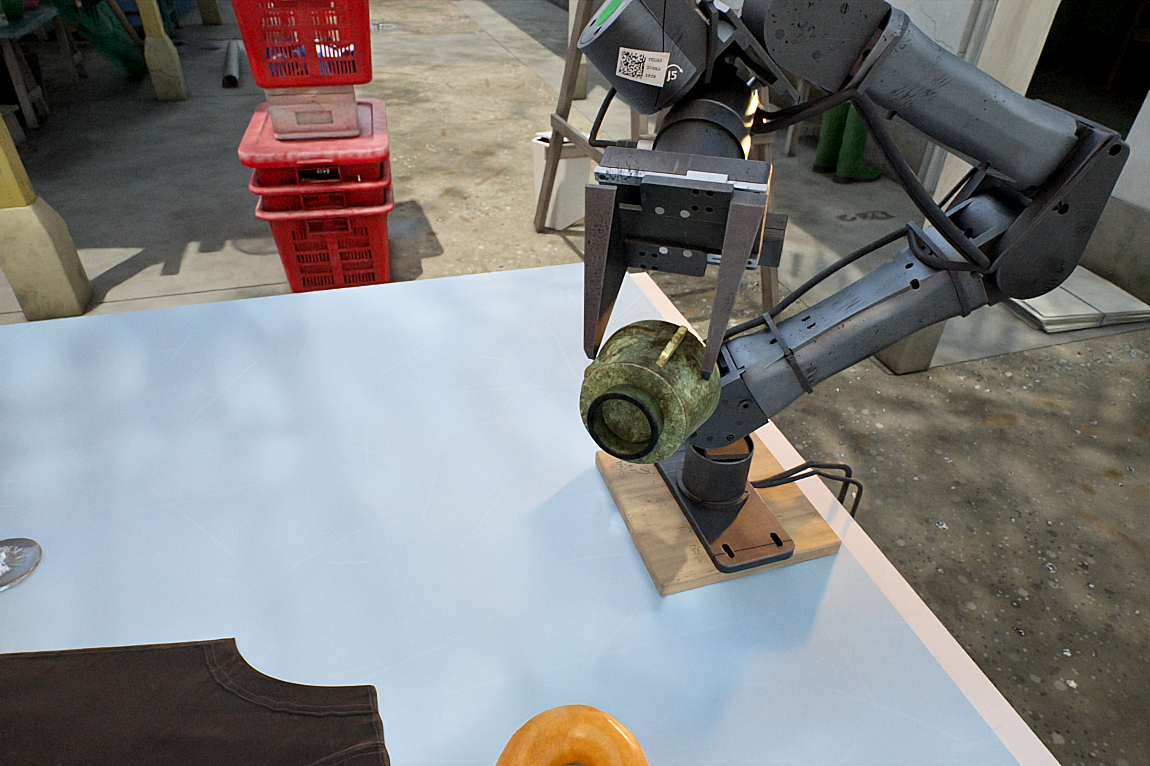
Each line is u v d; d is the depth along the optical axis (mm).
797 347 569
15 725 492
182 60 5317
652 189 400
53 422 765
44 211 2159
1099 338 2387
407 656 551
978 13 3072
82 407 788
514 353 907
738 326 608
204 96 4508
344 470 719
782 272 2716
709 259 448
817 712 524
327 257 2493
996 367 2217
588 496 701
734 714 521
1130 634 1424
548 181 2731
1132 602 1489
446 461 735
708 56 424
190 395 812
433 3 8110
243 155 2089
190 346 895
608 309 440
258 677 527
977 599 1482
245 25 1943
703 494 651
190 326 934
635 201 432
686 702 527
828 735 510
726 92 449
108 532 642
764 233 486
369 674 537
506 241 2863
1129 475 1820
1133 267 2563
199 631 562
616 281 446
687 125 434
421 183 3368
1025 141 477
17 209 2085
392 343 917
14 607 575
